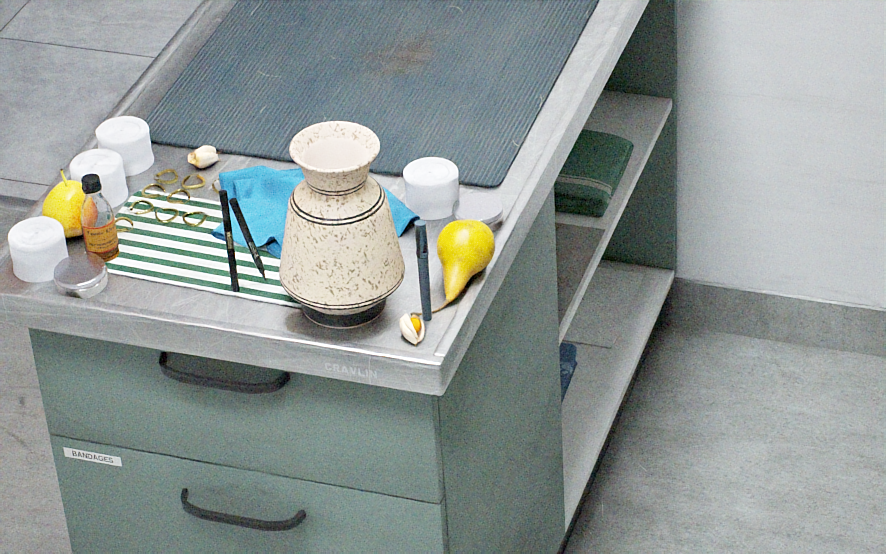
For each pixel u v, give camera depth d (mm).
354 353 2670
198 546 3030
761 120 3822
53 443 3005
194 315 2750
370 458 2842
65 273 2793
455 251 2738
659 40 3758
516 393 3116
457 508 2921
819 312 3998
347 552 2949
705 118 3854
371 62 3189
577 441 3654
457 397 2850
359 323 2713
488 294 2786
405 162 2983
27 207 4514
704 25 3754
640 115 3776
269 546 2988
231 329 2712
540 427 3269
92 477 3018
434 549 2897
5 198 4544
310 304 2672
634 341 3853
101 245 2825
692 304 4073
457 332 2687
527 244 3061
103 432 2964
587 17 3260
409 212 2873
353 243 2632
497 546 3136
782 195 3893
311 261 2647
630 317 3907
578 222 3540
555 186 3579
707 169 3910
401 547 2913
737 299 4037
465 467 2929
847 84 3733
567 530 3654
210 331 2721
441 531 2876
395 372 2667
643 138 3720
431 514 2864
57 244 2808
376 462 2843
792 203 3896
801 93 3769
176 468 2959
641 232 3987
